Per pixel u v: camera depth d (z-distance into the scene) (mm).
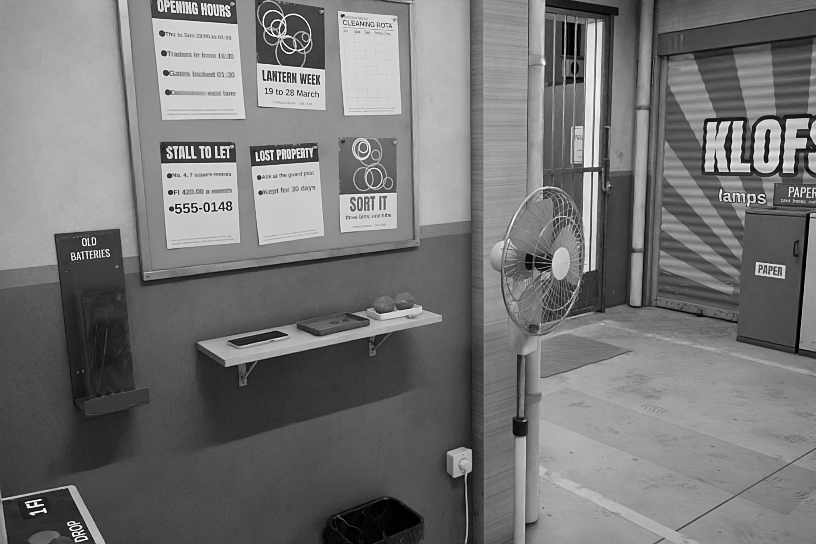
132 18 1573
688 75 5541
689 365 4443
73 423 1624
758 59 5080
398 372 2186
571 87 7866
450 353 2307
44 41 1486
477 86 2182
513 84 2236
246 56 1744
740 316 4905
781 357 4566
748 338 4879
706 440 3329
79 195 1567
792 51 4881
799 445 3255
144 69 1603
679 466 3069
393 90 2019
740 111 5237
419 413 2261
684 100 5584
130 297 1663
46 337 1565
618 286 6079
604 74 5481
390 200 2065
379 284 2096
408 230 2121
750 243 4782
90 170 1574
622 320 5594
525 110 2284
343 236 1985
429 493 2335
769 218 4655
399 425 2217
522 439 2002
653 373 4304
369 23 1942
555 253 1809
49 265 1549
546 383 4165
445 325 2277
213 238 1755
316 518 2073
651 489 2872
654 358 4600
